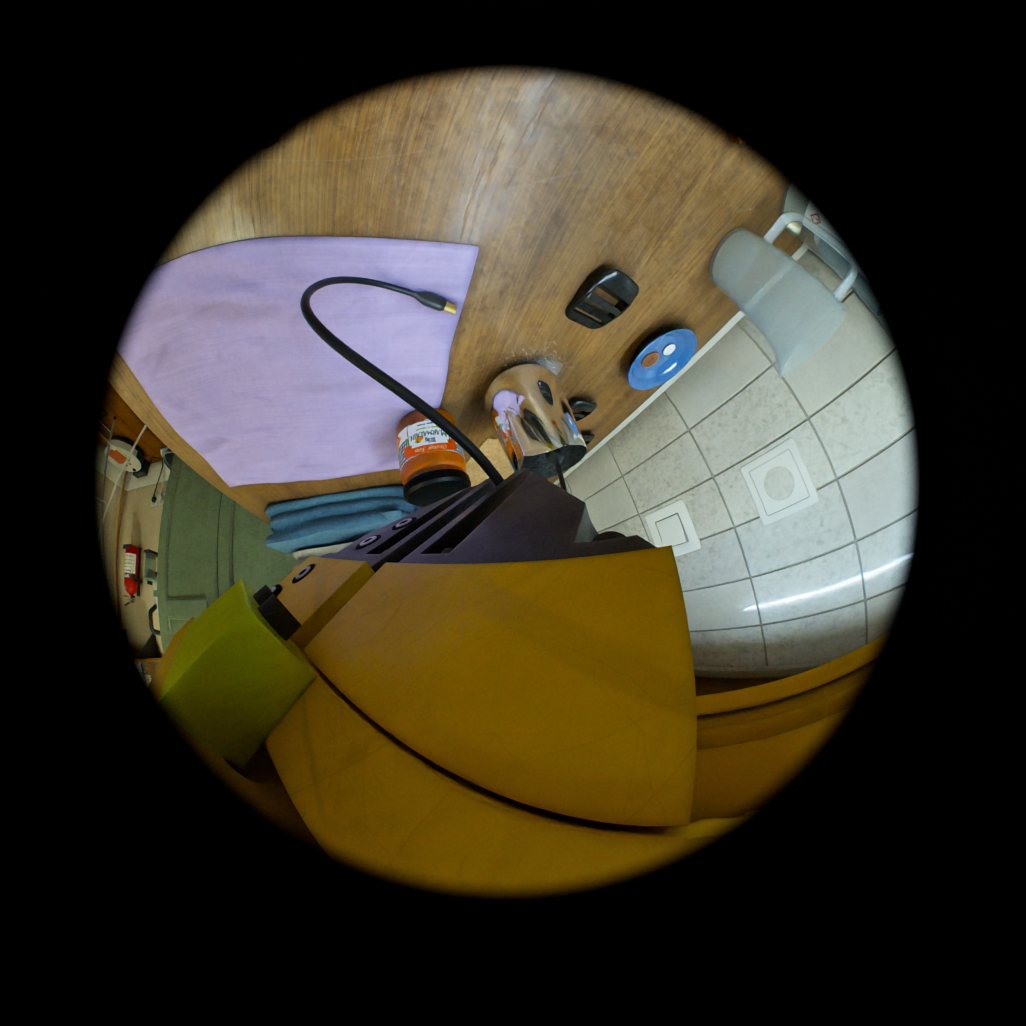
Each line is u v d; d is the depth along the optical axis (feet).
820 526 0.440
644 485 1.231
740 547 0.763
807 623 0.431
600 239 0.362
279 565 1.949
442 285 0.399
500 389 0.656
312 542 0.970
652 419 1.126
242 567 1.722
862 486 0.280
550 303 0.515
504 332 0.570
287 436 0.591
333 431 0.669
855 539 0.300
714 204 0.230
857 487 0.300
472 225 0.302
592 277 0.445
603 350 0.719
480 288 0.437
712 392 0.811
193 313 0.164
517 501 0.174
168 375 0.199
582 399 0.969
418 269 0.349
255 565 1.811
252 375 0.369
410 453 0.674
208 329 0.213
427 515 0.238
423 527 0.191
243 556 1.773
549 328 0.592
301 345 0.382
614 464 1.409
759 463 0.669
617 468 1.392
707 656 0.853
